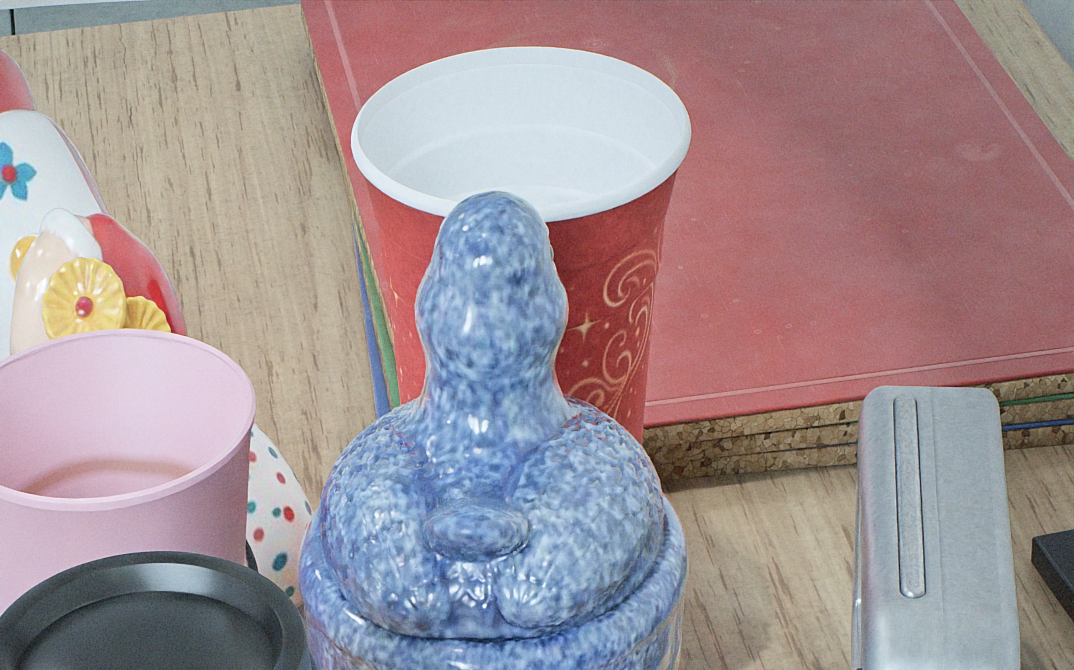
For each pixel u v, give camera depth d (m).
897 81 0.931
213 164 0.963
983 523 0.635
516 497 0.609
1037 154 0.885
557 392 0.629
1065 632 0.724
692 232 0.860
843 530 0.767
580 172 0.721
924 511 0.640
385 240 0.686
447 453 0.622
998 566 0.621
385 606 0.606
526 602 0.599
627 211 0.662
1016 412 0.788
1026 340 0.797
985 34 1.004
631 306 0.681
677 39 0.968
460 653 0.605
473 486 0.614
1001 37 1.001
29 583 0.646
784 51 0.955
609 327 0.678
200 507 0.642
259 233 0.922
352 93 0.952
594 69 0.713
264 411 0.835
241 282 0.897
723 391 0.787
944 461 0.655
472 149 0.722
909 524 0.634
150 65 1.029
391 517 0.612
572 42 0.971
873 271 0.834
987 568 0.621
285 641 0.526
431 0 1.007
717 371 0.795
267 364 0.856
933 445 0.661
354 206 0.898
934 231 0.850
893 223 0.856
